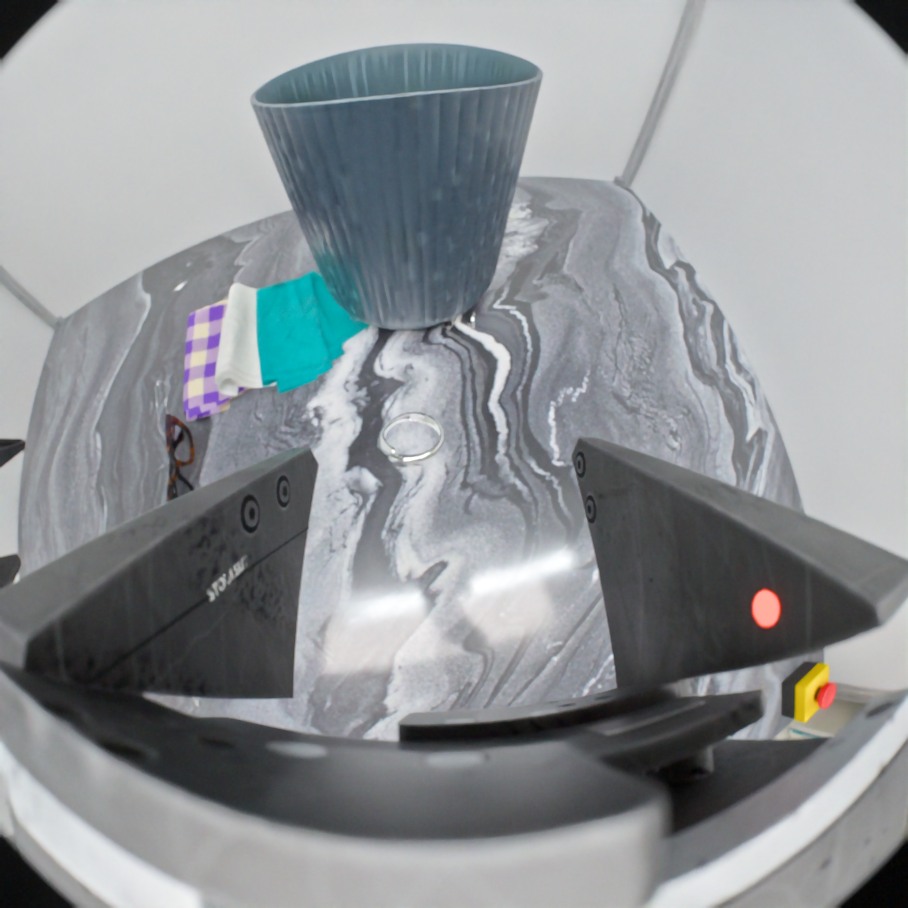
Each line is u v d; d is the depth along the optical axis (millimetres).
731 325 487
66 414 397
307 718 301
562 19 255
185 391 391
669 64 303
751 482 403
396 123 165
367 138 173
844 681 252
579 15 244
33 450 371
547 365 441
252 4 151
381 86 270
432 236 275
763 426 432
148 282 488
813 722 451
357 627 339
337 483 386
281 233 515
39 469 361
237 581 58
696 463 409
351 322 451
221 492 61
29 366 385
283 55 253
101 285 468
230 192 449
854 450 286
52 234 290
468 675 328
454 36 287
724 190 382
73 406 403
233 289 422
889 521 224
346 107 148
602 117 448
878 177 116
